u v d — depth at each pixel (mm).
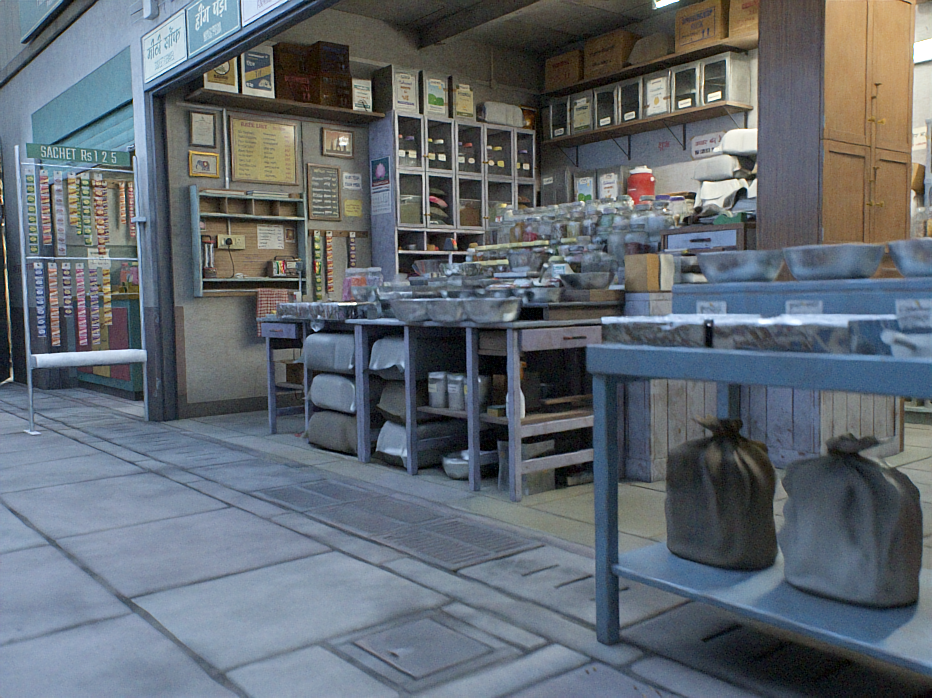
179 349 5738
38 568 2598
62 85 6929
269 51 5793
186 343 5765
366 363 4081
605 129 6699
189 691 1757
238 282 5970
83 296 5449
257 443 4728
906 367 1378
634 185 6521
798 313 1834
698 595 1747
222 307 5913
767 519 1888
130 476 3917
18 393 7653
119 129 6082
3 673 1871
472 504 3255
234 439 4879
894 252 1718
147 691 1762
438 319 3454
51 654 1962
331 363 4297
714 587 1774
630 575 1884
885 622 1580
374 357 4028
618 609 1949
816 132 3592
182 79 5167
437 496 3396
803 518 1729
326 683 1777
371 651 1930
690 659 1862
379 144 6471
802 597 1711
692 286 2040
